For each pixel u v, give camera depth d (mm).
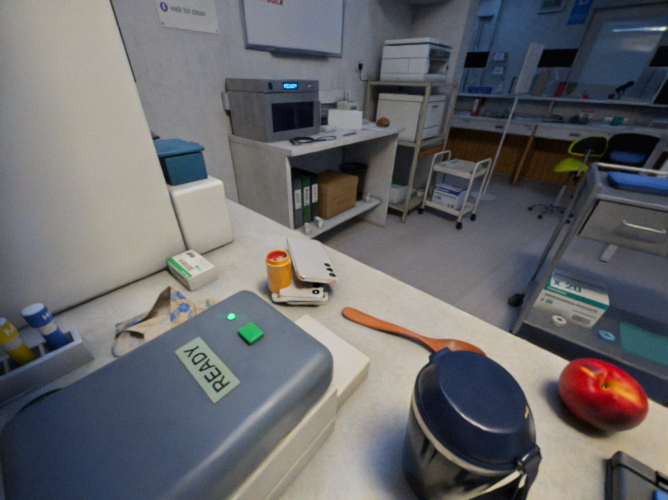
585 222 1104
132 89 381
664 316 1705
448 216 2899
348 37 2151
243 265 534
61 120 341
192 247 536
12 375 295
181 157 488
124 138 394
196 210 514
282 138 1585
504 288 1906
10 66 297
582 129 3101
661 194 998
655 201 955
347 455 268
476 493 196
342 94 2264
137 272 476
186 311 388
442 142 2728
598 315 1273
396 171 3400
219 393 185
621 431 291
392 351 372
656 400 1249
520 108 4001
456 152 4584
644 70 4228
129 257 458
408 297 464
